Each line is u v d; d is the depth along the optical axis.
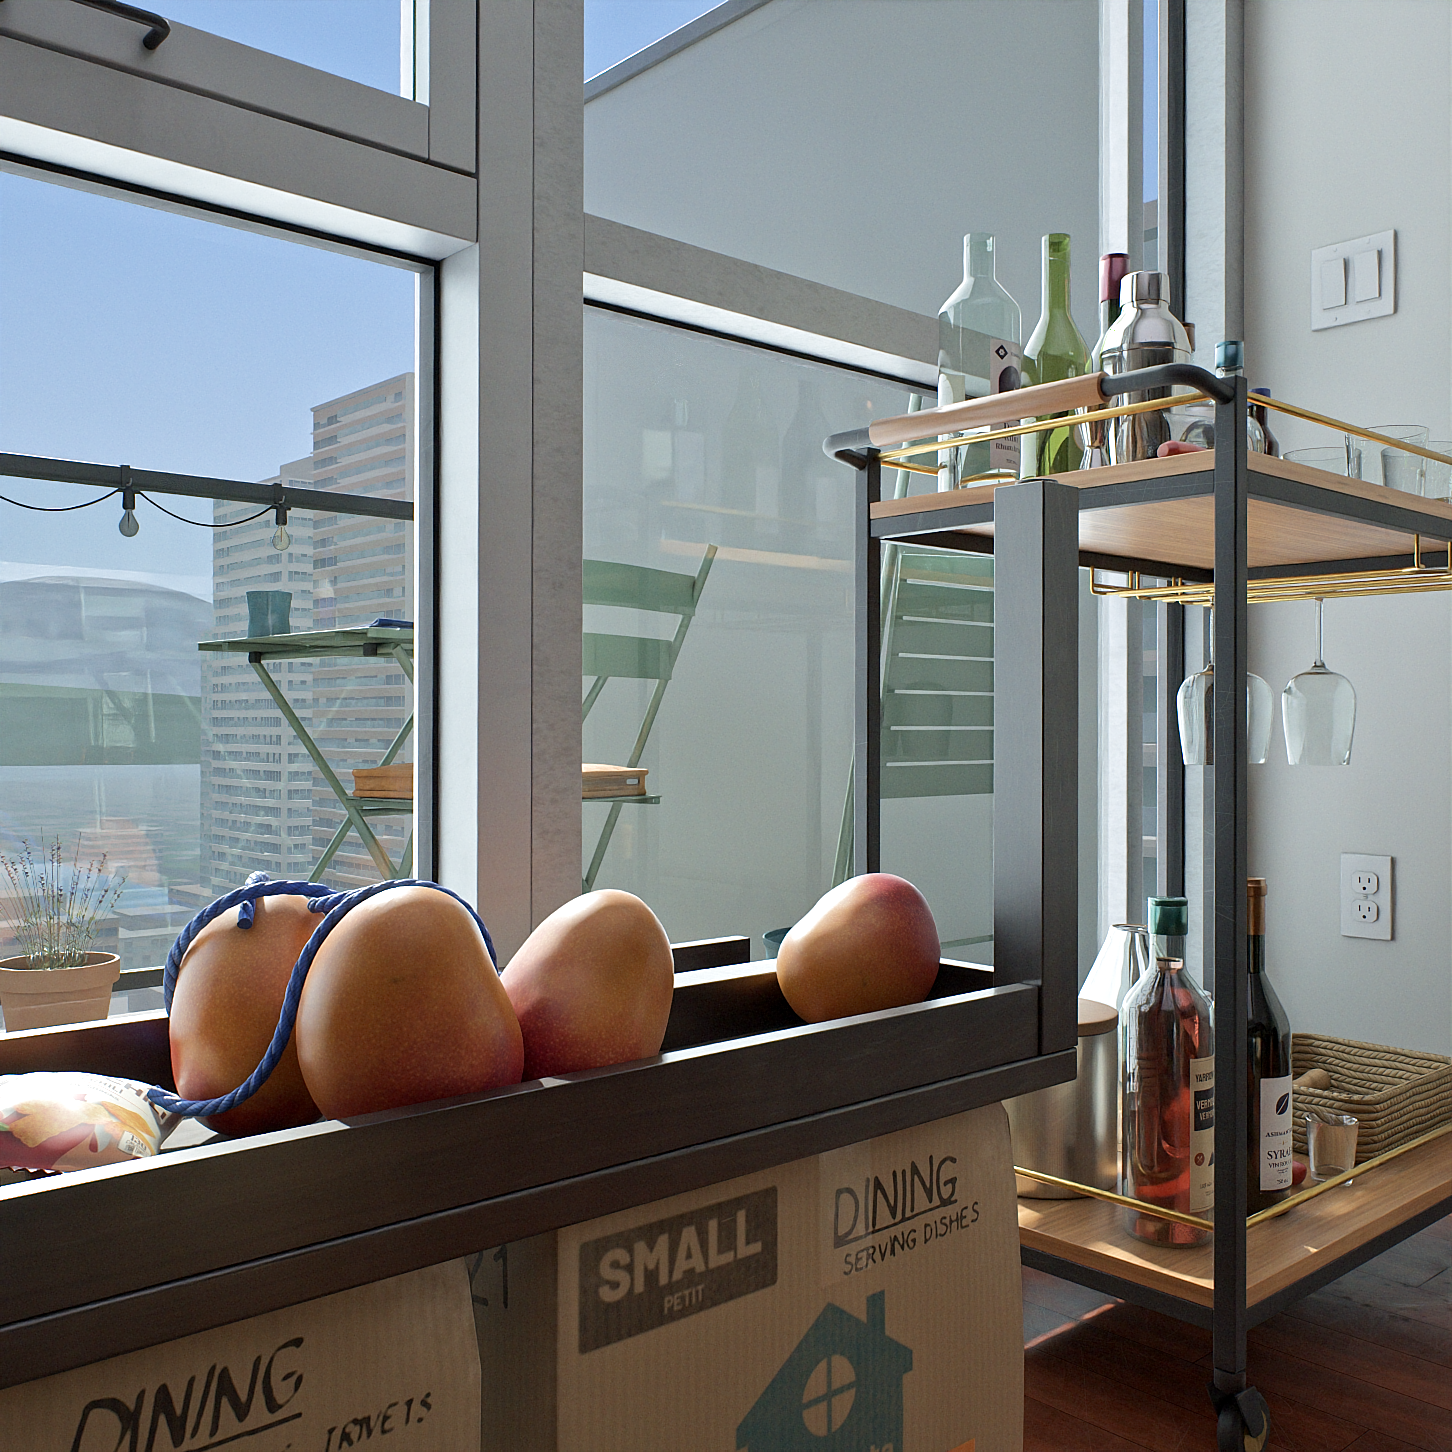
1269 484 1.118
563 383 1.248
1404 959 1.888
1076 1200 1.295
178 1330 0.598
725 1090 0.811
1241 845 1.084
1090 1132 1.302
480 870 1.191
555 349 1.243
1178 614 2.072
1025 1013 1.003
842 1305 0.895
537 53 1.230
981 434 1.269
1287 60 2.014
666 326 1.418
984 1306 0.993
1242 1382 1.080
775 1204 0.856
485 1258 0.801
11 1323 0.557
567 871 1.251
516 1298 0.777
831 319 1.481
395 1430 0.688
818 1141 0.858
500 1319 0.788
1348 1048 1.645
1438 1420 1.178
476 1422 0.722
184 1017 0.768
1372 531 1.441
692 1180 0.790
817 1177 0.881
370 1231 0.660
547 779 1.237
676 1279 0.803
